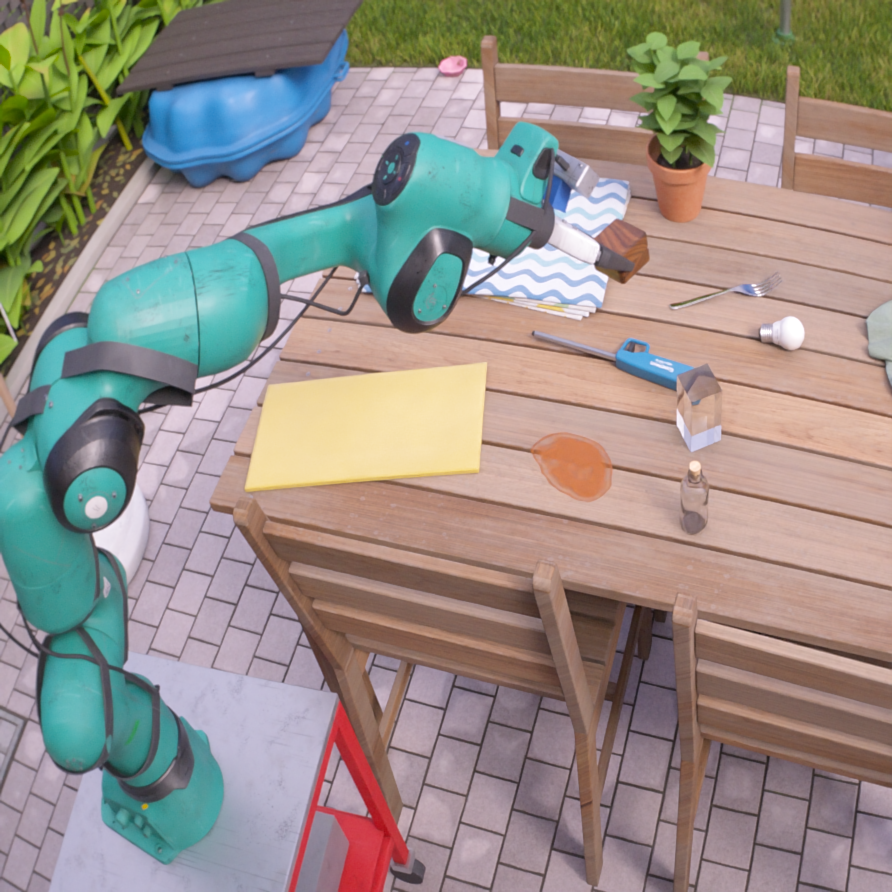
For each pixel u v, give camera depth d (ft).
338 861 5.645
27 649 3.604
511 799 6.675
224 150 9.797
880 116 5.587
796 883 6.263
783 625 4.290
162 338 2.826
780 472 4.682
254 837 4.521
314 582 4.665
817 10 11.370
